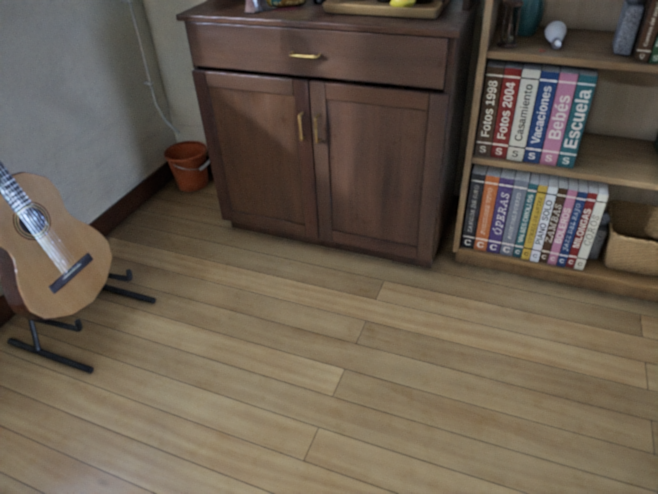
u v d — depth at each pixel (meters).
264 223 2.086
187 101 2.413
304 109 1.697
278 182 1.937
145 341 1.742
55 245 1.611
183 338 1.746
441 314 1.781
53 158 1.910
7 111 1.696
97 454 1.416
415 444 1.401
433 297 1.849
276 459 1.385
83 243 1.698
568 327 1.707
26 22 1.693
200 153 2.527
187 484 1.339
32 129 1.800
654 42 1.327
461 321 1.751
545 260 1.827
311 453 1.395
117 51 2.100
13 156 1.751
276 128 1.792
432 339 1.694
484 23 1.420
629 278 1.750
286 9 1.634
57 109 1.883
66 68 1.883
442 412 1.476
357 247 2.045
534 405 1.479
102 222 2.199
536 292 1.844
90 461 1.400
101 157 2.136
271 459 1.386
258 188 1.993
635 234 1.898
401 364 1.619
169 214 2.348
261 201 2.028
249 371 1.624
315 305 1.844
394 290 1.887
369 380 1.577
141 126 2.327
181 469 1.373
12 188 1.496
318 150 1.774
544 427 1.422
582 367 1.576
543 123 1.559
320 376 1.597
